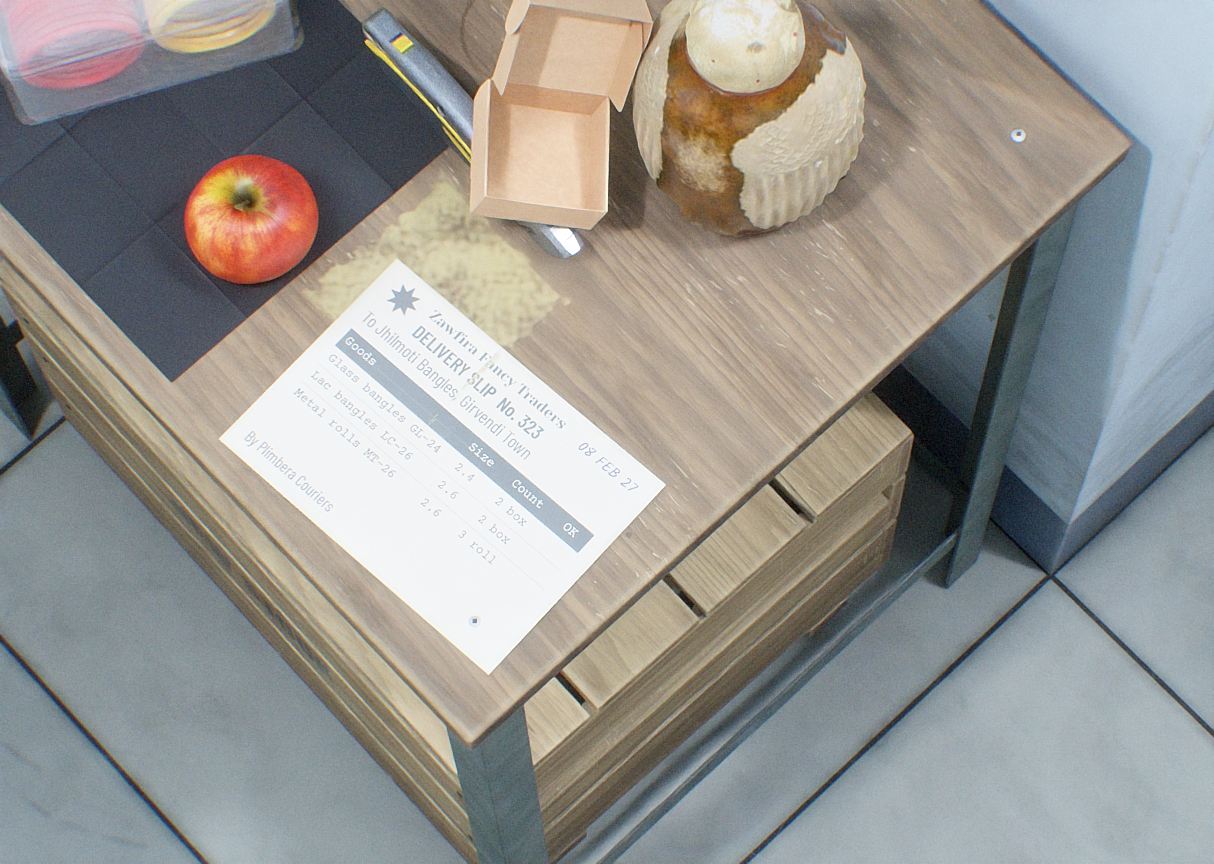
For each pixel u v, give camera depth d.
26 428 2.546
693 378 1.772
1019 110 1.822
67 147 1.820
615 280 1.791
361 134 1.820
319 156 1.816
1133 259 1.983
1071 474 2.333
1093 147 1.814
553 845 2.399
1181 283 2.046
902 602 2.521
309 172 1.813
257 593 2.332
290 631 2.325
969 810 2.468
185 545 2.492
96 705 2.501
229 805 2.474
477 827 2.055
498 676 1.719
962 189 1.807
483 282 1.791
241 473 1.757
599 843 2.462
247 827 2.469
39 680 2.508
